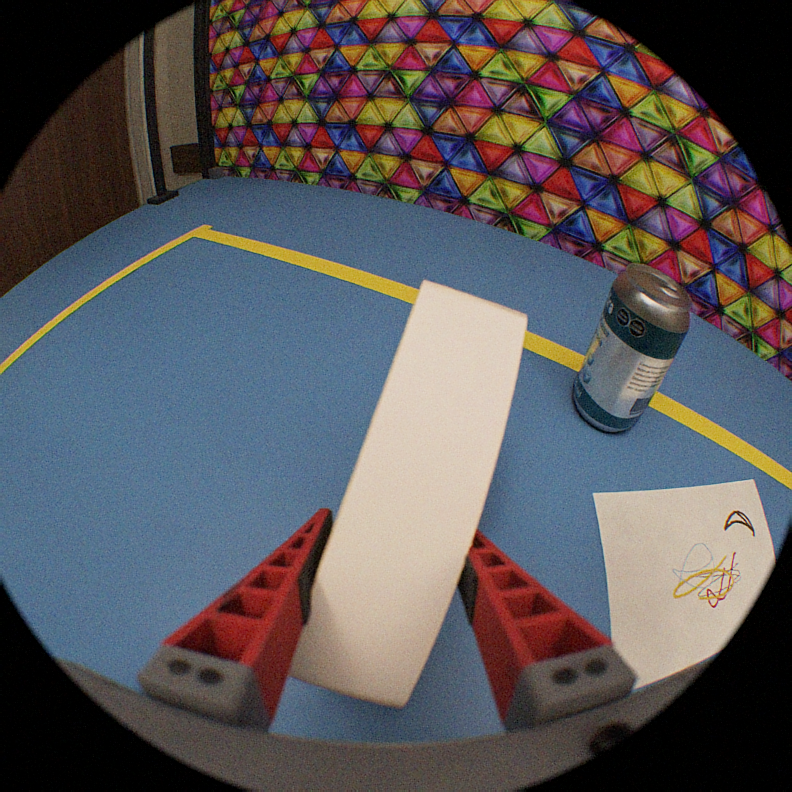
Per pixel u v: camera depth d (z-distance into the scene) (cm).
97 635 14.8
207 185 75.9
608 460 25.7
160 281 43.1
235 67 57.5
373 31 41.5
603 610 17.7
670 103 26.8
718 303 38.8
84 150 85.7
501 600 7.8
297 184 70.2
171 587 18.5
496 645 6.9
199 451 25.7
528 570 20.2
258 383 30.6
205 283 42.1
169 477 24.0
